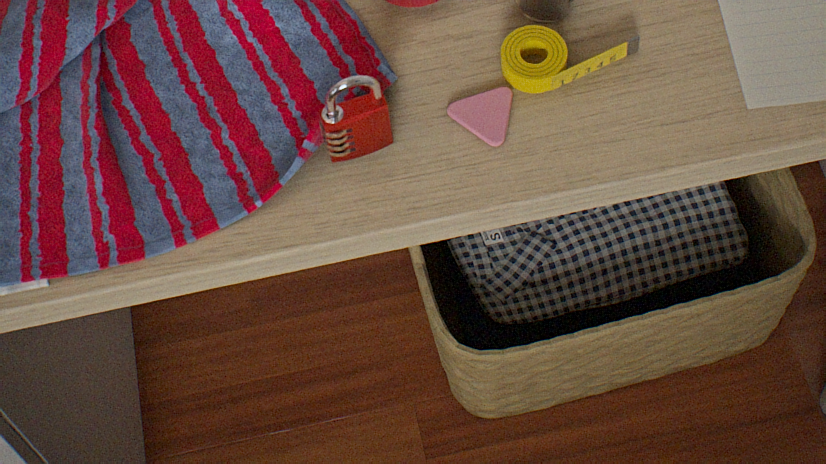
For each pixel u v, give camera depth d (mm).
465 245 1531
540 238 1525
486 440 1552
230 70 932
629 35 930
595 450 1537
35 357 1173
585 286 1500
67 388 1264
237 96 921
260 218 874
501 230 1536
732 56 916
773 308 1480
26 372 1134
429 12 952
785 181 1467
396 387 1593
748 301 1421
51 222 875
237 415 1587
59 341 1271
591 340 1393
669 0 944
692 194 1541
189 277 860
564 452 1538
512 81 910
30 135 910
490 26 942
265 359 1622
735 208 1538
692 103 898
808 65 908
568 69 900
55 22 927
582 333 1382
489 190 874
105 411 1407
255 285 1675
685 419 1549
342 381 1601
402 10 954
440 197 873
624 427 1549
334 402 1588
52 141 906
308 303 1657
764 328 1536
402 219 867
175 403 1600
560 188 871
